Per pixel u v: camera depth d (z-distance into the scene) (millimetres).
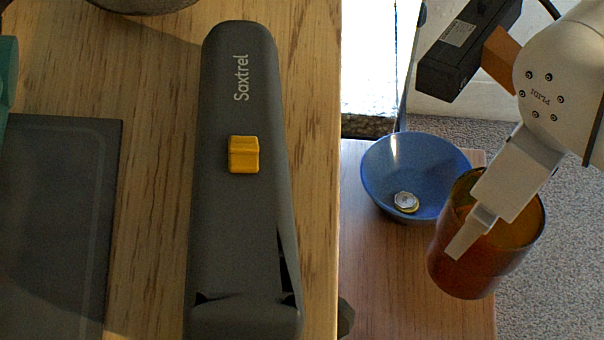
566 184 2525
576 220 2471
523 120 1081
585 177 2539
